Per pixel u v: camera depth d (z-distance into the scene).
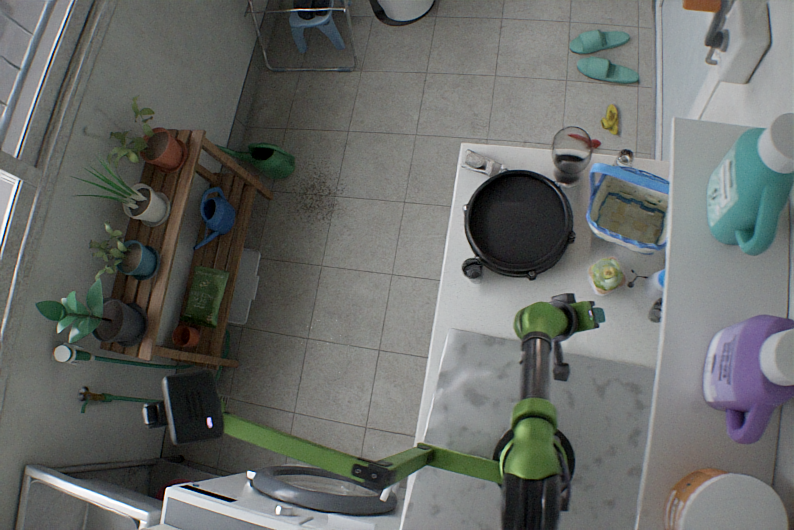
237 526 1.327
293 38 2.539
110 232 1.708
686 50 1.697
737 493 0.594
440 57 2.461
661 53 2.152
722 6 0.859
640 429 1.126
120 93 1.802
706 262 0.780
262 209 2.486
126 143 1.870
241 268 2.441
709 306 0.766
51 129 1.598
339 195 2.416
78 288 1.730
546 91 2.314
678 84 1.813
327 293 2.329
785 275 0.748
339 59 2.576
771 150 0.568
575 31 2.347
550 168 1.309
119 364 1.956
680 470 0.725
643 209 1.226
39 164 1.573
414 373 2.177
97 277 1.676
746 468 0.703
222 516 1.341
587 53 2.305
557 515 0.621
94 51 1.656
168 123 2.077
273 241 2.438
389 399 2.176
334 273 2.342
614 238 1.134
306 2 2.398
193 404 0.719
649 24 2.278
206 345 2.213
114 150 1.723
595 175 1.281
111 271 1.699
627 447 1.124
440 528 1.172
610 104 2.218
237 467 2.248
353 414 2.193
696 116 1.391
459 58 2.439
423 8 2.482
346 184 2.420
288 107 2.577
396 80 2.483
